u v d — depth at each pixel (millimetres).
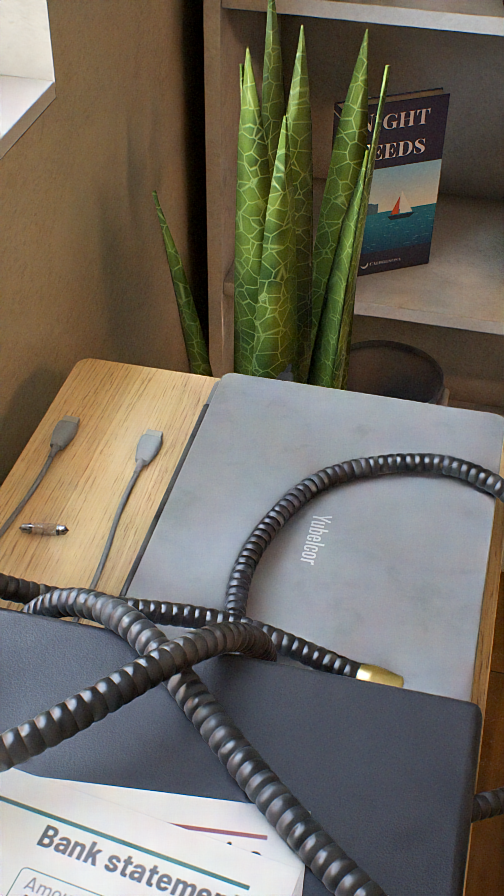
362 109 970
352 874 405
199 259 1446
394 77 1469
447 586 714
